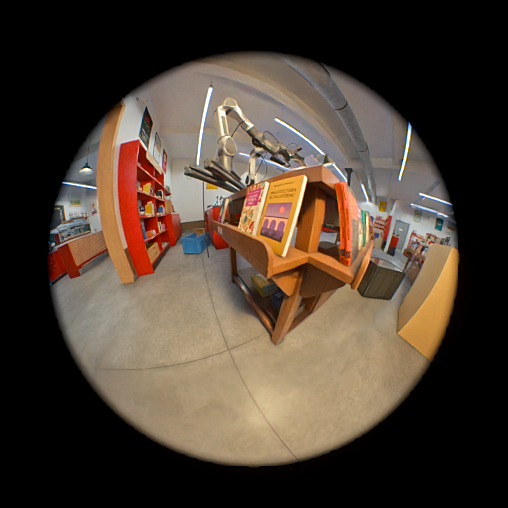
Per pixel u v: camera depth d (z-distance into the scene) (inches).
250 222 14.98
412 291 14.97
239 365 17.28
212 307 33.07
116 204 23.56
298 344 21.68
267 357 19.21
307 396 9.73
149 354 13.78
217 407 8.27
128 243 34.60
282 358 18.73
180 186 135.07
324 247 34.59
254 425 5.58
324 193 9.17
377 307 26.23
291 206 9.04
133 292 31.18
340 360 14.94
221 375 14.69
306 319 26.60
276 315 25.98
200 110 36.23
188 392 9.64
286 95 22.28
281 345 21.95
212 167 8.64
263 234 12.53
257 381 14.03
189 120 44.47
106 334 10.66
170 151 85.43
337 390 8.80
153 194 50.01
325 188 8.37
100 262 49.61
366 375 8.58
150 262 45.23
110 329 12.87
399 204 103.31
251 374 15.47
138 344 14.55
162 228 75.51
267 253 7.82
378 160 49.53
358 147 39.64
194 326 25.38
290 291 13.84
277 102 33.09
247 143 91.58
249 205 15.65
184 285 42.02
